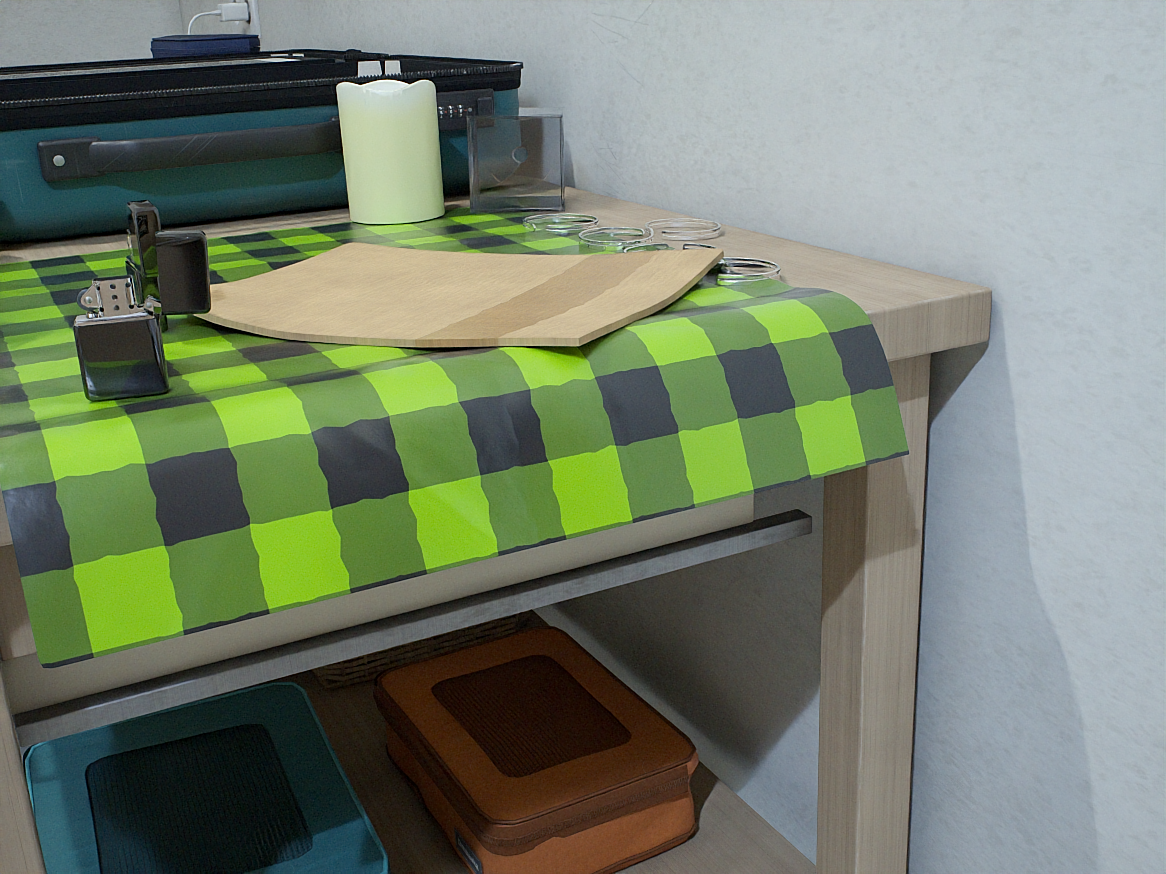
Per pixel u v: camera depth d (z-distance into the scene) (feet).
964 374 2.509
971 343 2.388
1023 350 2.359
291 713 3.427
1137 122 2.047
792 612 3.222
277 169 3.422
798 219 2.890
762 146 2.959
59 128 3.148
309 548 1.763
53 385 2.005
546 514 1.924
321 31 5.780
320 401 1.837
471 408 1.900
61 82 4.198
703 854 3.217
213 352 2.155
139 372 1.903
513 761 3.199
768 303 2.236
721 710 3.651
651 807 3.147
